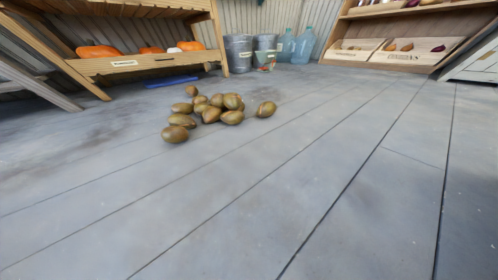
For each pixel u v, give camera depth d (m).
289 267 0.169
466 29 0.873
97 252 0.187
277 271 0.166
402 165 0.295
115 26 0.777
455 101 0.559
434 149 0.332
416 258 0.172
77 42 0.736
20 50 0.652
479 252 0.175
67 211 0.234
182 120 0.396
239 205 0.234
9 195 0.263
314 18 1.445
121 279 0.165
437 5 0.758
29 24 0.622
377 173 0.280
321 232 0.198
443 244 0.183
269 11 1.270
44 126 0.486
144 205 0.239
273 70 1.215
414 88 0.706
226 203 0.238
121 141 0.398
